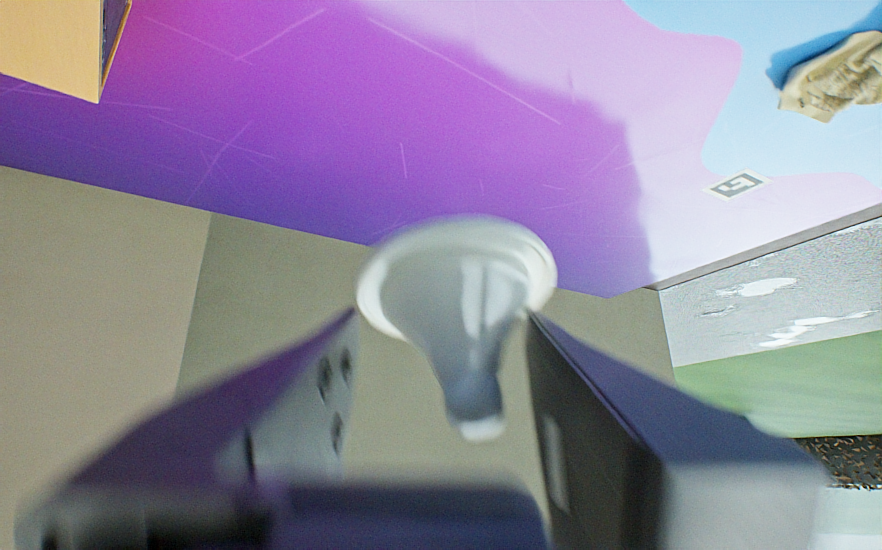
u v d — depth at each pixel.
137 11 0.347
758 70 0.397
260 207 0.613
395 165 0.525
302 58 0.387
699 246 0.716
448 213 0.625
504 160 0.516
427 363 2.279
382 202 0.600
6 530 0.499
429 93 0.423
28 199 0.607
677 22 0.354
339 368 0.114
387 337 2.224
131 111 0.446
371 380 2.116
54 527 0.057
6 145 0.495
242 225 2.068
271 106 0.439
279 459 0.079
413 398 2.184
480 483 0.057
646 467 0.066
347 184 0.561
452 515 0.053
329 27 0.359
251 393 0.080
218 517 0.054
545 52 0.380
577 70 0.398
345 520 0.053
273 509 0.054
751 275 3.073
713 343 4.791
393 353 2.211
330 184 0.561
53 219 0.613
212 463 0.061
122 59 0.389
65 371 0.567
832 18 0.350
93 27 0.253
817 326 4.191
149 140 0.486
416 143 0.489
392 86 0.415
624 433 0.070
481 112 0.445
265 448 0.073
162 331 0.630
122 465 0.060
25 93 0.425
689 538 0.061
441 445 2.174
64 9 0.243
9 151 0.504
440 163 0.521
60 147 0.498
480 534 0.051
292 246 2.147
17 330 0.558
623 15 0.349
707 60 0.387
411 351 2.260
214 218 2.020
